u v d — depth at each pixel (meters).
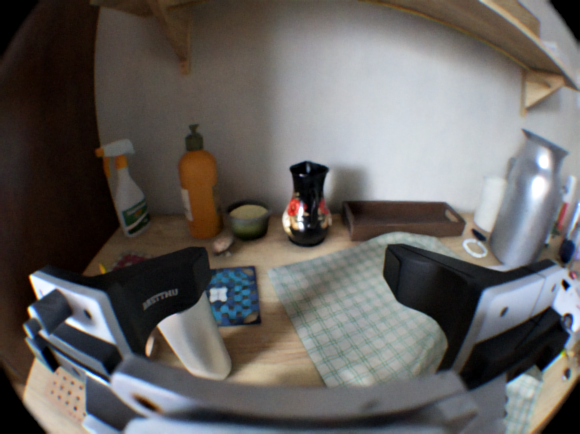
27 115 0.211
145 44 0.396
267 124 0.517
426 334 0.292
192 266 0.097
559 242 0.443
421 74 0.456
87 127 0.434
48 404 0.098
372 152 0.553
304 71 0.462
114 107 0.462
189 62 0.426
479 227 0.547
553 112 0.444
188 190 0.451
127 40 0.380
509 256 0.384
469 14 0.261
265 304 0.360
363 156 0.557
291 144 0.541
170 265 0.088
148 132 0.506
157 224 0.550
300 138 0.535
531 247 0.336
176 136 0.517
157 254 0.450
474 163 0.564
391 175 0.582
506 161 0.557
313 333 0.312
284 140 0.536
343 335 0.307
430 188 0.601
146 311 0.077
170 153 0.536
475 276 0.065
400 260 0.096
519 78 0.416
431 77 0.458
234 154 0.547
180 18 0.332
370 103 0.497
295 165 0.463
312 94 0.487
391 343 0.287
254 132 0.524
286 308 0.352
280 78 0.468
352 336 0.304
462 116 0.500
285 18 0.400
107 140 0.502
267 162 0.559
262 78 0.467
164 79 0.448
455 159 0.559
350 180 0.586
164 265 0.087
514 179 0.366
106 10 0.313
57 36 0.206
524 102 0.438
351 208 0.582
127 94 0.452
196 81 0.459
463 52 0.413
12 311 0.161
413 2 0.313
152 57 0.416
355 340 0.298
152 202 0.597
